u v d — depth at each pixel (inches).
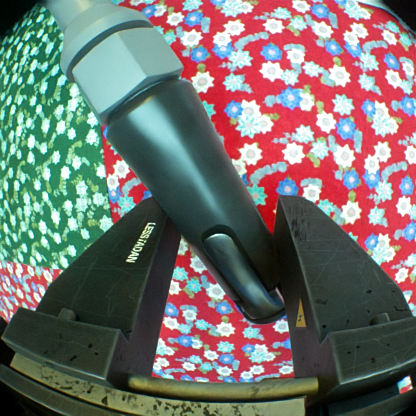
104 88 2.58
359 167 5.65
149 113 2.69
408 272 5.91
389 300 2.16
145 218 3.72
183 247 7.22
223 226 3.49
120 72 2.48
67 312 1.99
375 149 5.41
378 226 5.87
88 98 2.64
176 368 8.68
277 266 3.90
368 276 2.52
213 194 3.23
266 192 6.36
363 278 2.50
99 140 6.89
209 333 7.84
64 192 7.63
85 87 2.57
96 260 2.96
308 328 2.27
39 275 9.20
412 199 5.42
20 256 9.19
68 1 2.08
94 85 2.56
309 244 3.08
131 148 2.94
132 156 3.04
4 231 9.15
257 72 5.61
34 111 7.18
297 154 5.95
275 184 6.26
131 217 3.76
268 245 3.78
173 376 8.88
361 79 4.99
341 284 2.47
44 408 95.89
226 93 5.92
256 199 6.46
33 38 6.42
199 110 3.05
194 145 3.00
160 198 3.39
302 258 2.87
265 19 5.10
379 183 5.60
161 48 2.75
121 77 2.51
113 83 2.55
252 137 6.09
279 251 4.03
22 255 9.12
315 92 5.43
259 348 7.62
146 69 2.52
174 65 2.87
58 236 8.18
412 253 5.76
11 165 8.05
